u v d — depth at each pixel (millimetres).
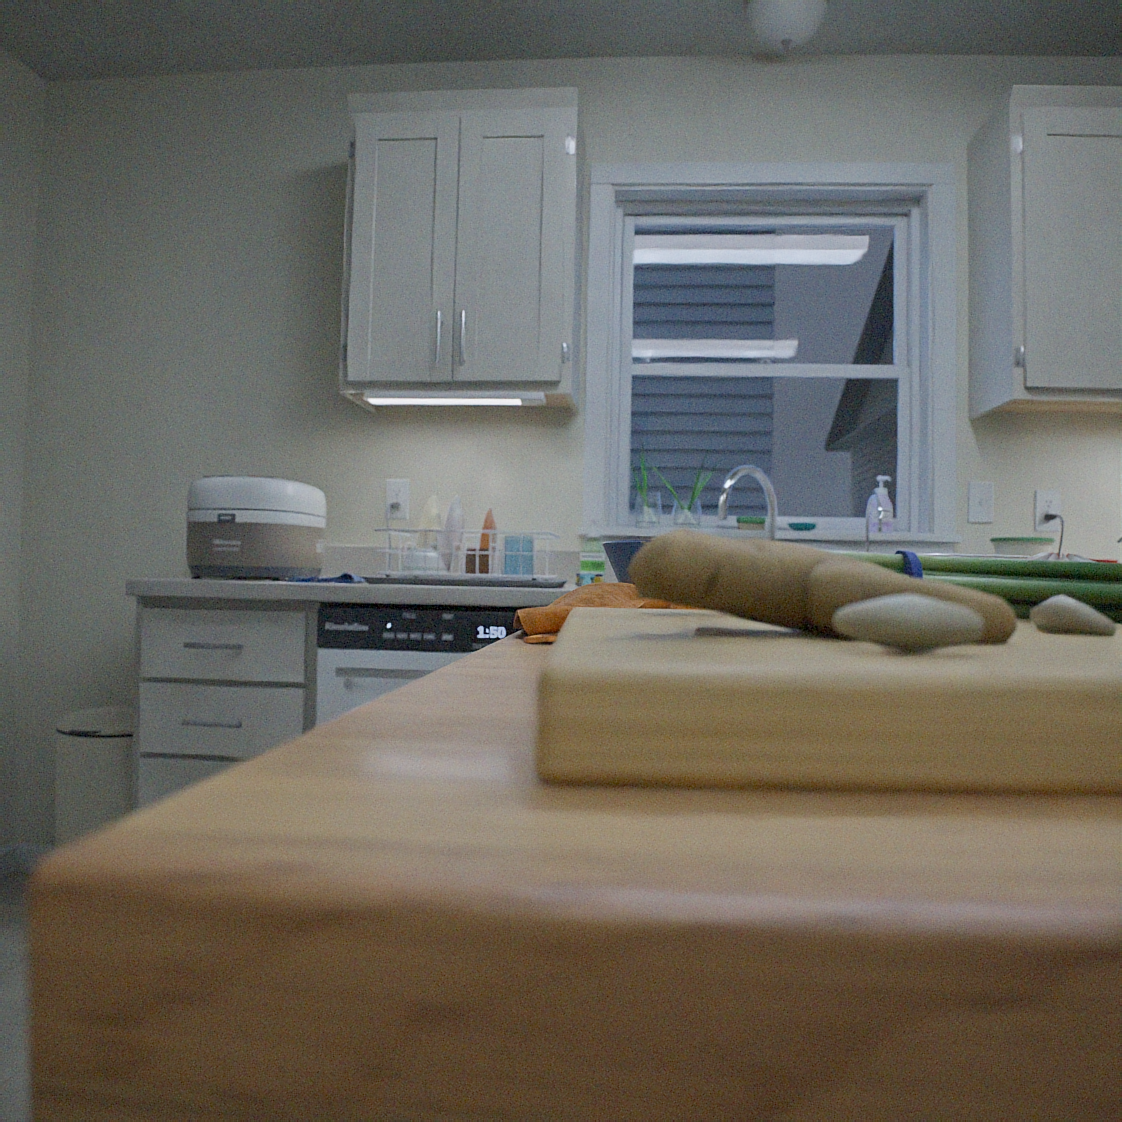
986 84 2504
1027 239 2169
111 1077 109
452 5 2363
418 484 2615
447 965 106
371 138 2316
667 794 158
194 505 2127
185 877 111
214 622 2025
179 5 2363
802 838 132
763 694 160
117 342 2706
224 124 2694
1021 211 2191
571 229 2286
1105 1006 99
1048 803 154
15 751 2703
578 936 105
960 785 159
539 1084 105
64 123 2740
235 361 2672
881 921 103
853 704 159
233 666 2019
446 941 106
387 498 2617
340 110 2664
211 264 2686
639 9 2363
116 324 2708
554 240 2268
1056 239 2171
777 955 103
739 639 234
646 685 161
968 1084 100
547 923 105
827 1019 102
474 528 2598
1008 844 130
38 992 110
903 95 2523
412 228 2309
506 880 112
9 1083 1572
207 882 110
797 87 2549
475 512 2599
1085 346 2159
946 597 229
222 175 2690
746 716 160
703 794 158
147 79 2720
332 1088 107
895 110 2524
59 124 2742
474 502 2600
